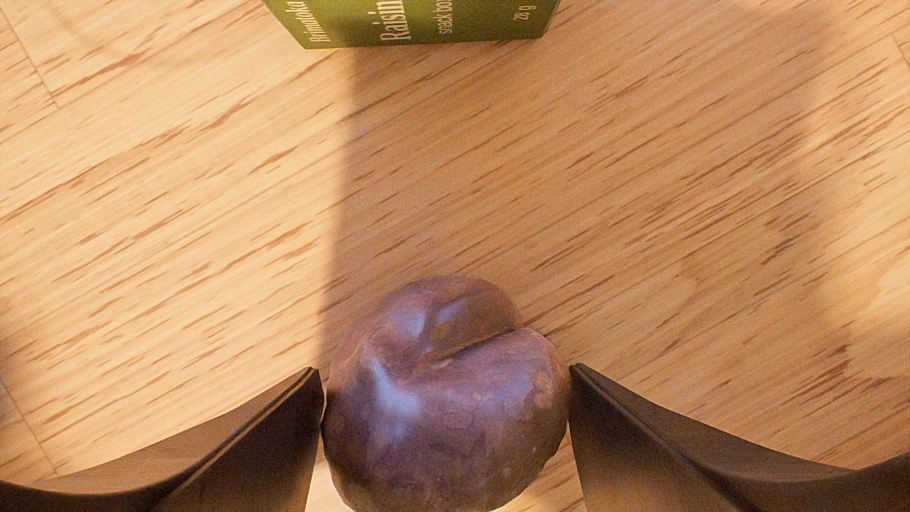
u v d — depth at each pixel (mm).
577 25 165
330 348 168
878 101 167
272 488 109
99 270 167
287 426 117
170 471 77
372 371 138
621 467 108
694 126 167
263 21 165
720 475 74
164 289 167
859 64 166
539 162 167
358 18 141
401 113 166
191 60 165
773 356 169
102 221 167
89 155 166
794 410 170
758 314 169
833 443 170
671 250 168
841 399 170
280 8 132
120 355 168
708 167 167
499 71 166
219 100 166
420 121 166
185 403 169
